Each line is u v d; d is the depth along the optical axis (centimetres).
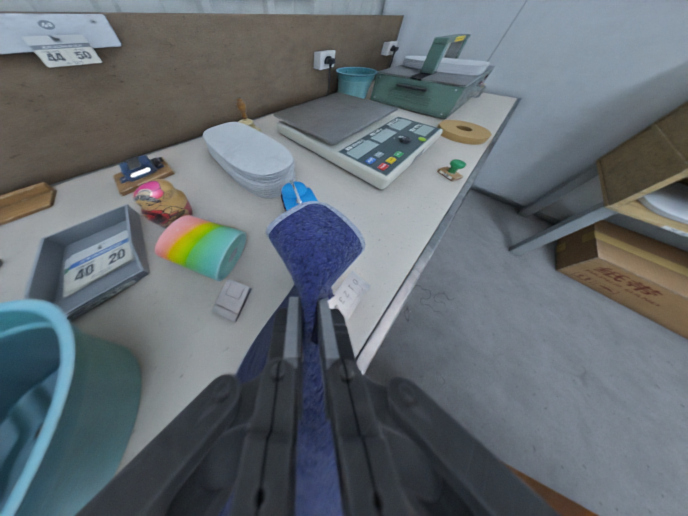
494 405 52.6
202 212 36.1
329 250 12.4
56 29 32.8
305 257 11.9
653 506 41.4
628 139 70.3
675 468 44.8
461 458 5.1
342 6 90.5
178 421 5.9
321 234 13.3
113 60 40.3
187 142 57.7
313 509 9.8
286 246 12.7
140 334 22.0
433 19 94.7
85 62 35.8
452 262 83.7
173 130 55.7
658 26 57.9
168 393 18.4
